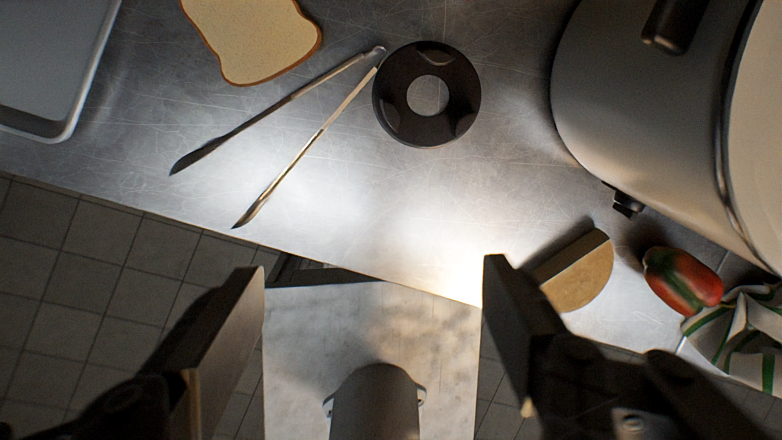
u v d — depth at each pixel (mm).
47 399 1226
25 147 338
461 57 396
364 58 380
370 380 593
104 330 1227
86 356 1229
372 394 572
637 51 266
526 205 438
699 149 213
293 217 391
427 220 418
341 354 605
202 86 357
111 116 347
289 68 356
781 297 486
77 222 1166
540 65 416
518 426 1586
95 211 1171
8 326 1173
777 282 527
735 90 189
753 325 484
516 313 86
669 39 216
